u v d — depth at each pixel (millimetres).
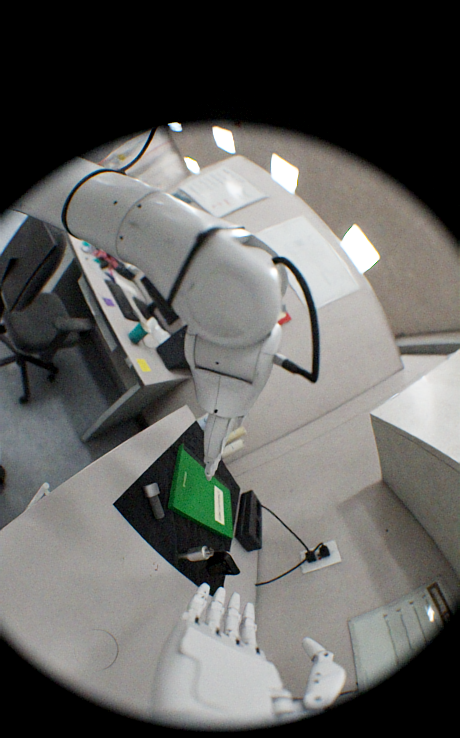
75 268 716
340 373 1214
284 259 108
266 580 476
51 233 228
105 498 240
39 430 783
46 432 824
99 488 239
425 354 923
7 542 88
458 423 181
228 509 534
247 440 1531
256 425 1477
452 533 147
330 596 310
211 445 267
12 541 94
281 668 183
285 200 778
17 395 691
